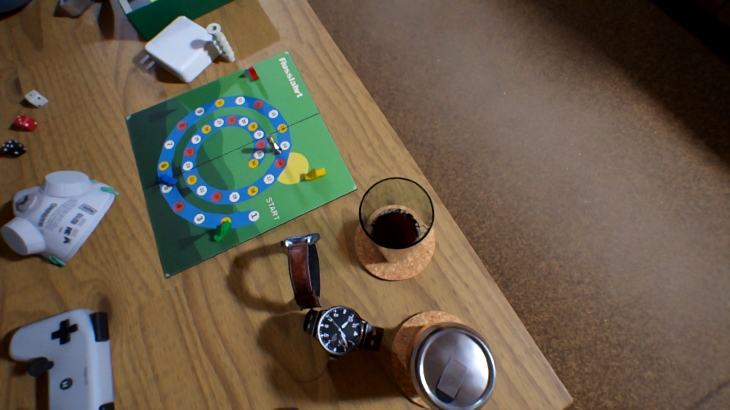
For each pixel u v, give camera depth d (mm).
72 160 469
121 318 391
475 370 250
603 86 986
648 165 893
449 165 921
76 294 403
